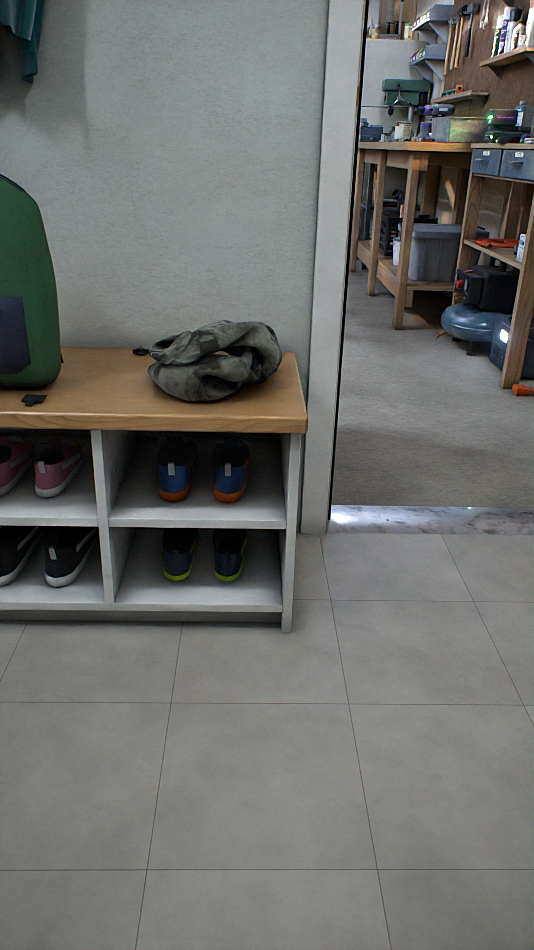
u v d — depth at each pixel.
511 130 3.133
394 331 3.698
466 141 3.343
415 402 2.674
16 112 1.347
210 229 1.445
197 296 1.502
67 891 0.899
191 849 0.957
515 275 3.179
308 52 1.316
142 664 1.291
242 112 1.356
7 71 1.318
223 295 1.502
